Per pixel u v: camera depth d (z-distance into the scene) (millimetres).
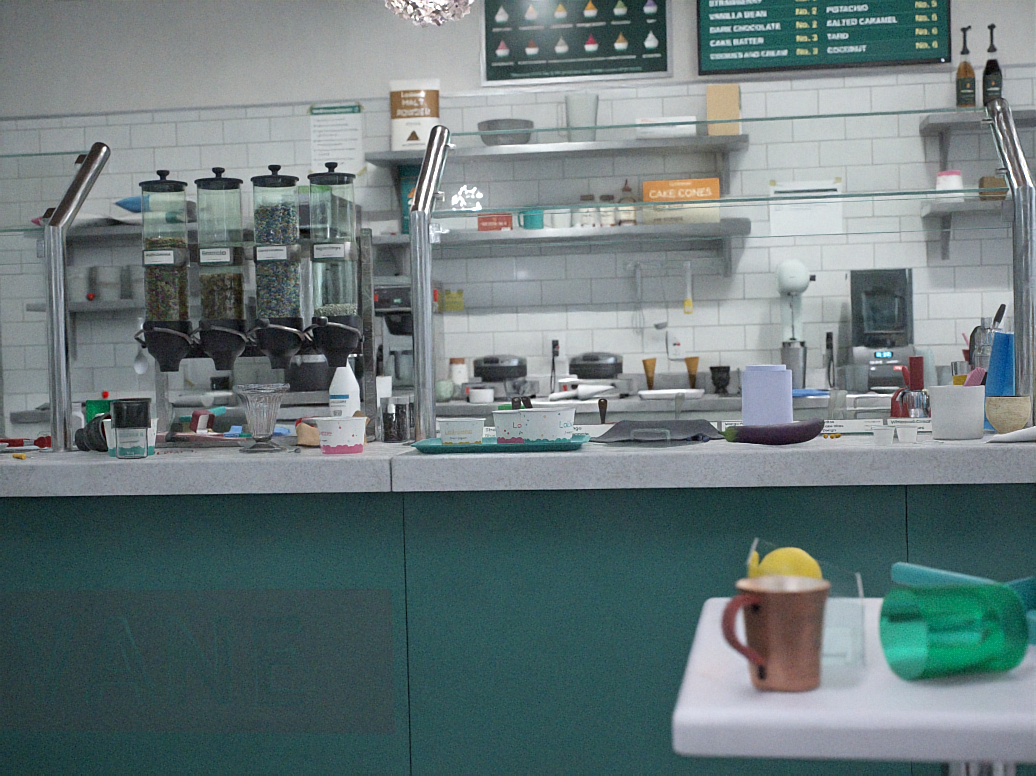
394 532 2944
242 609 2993
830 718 1203
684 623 2867
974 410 2860
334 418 3019
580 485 2777
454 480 2811
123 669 3034
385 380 5297
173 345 3331
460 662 2932
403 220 5766
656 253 5766
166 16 6023
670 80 5741
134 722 3034
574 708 2903
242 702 2999
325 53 5933
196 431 3555
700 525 2857
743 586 1329
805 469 2717
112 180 6074
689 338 5757
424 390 3152
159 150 6041
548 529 2899
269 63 5967
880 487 2806
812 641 1277
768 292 5709
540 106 5813
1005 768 1426
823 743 1202
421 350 3150
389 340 5641
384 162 5755
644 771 2887
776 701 1247
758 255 5710
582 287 5811
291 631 2980
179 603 3012
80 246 6102
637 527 2874
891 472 2695
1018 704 1215
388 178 5909
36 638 3059
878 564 2811
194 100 6017
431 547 2934
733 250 5723
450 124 5866
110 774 3045
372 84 5909
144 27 6038
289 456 2901
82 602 3042
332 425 2925
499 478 2799
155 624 3021
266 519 2981
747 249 5716
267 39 5965
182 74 6021
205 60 6005
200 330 3269
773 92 5684
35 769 3068
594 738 2899
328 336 3267
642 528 2873
